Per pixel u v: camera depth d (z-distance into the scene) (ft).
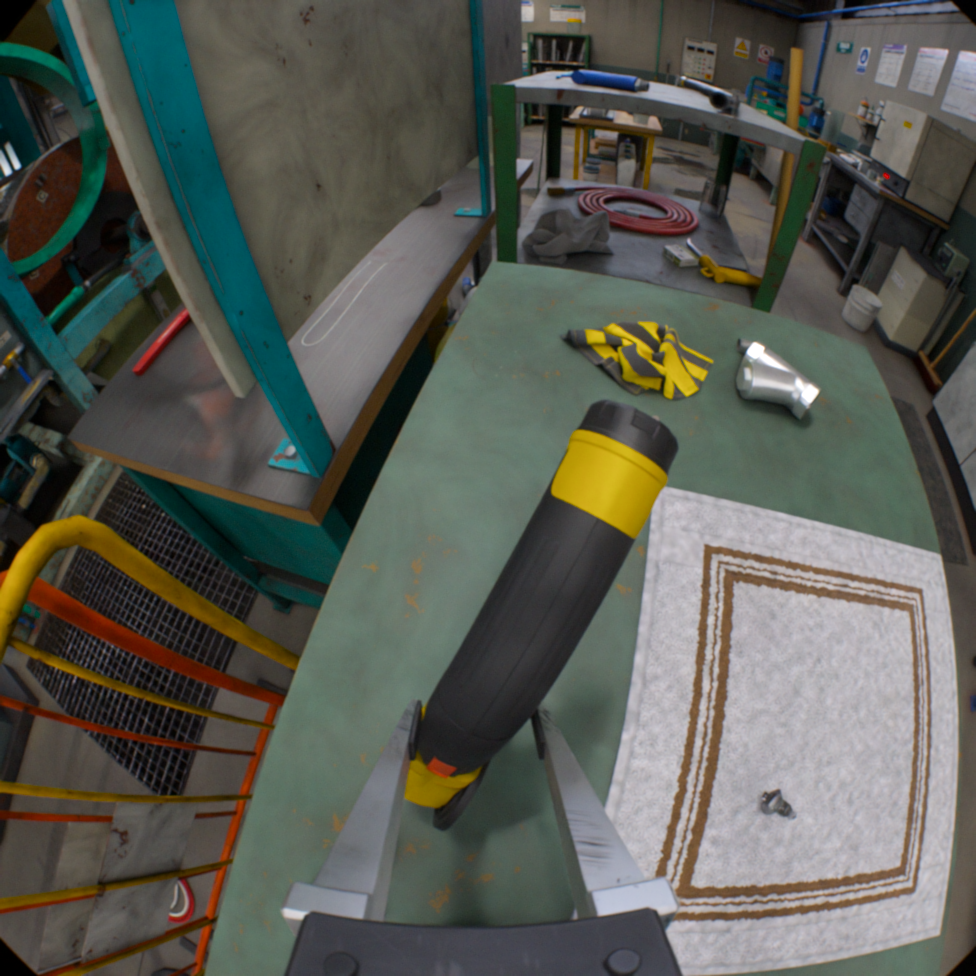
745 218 9.615
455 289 7.118
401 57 1.155
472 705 0.480
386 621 1.183
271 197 0.909
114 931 0.808
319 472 1.451
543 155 12.493
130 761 3.227
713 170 12.605
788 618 1.100
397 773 0.412
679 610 1.149
